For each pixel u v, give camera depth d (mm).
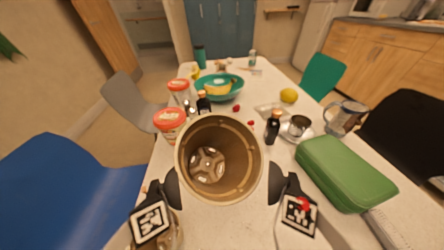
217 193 136
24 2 1303
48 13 1496
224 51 2576
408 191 359
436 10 1299
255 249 286
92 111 1874
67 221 529
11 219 409
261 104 687
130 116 939
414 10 1367
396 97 674
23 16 1283
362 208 278
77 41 1795
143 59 3961
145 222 80
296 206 83
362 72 1724
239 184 144
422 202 339
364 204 277
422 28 1197
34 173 471
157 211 85
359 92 1788
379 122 743
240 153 174
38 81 1334
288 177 113
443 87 1138
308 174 394
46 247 464
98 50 2127
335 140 400
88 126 1778
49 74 1433
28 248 427
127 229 74
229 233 308
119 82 932
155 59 3914
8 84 1133
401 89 655
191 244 296
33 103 1276
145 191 323
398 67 1392
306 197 80
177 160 113
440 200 992
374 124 764
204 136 176
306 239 295
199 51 978
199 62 1034
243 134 160
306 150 381
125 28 3628
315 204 76
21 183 439
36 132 1272
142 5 3370
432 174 587
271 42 2967
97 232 564
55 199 510
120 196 669
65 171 553
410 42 1290
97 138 1606
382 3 1555
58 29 1578
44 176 493
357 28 1718
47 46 1447
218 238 302
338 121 463
